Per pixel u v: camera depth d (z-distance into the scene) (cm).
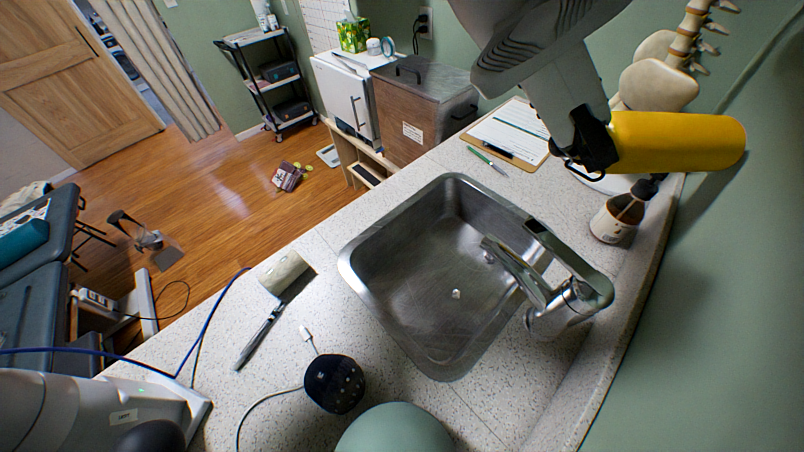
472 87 74.1
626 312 27.7
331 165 195.3
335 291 40.9
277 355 34.5
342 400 27.1
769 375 9.5
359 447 18.0
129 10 131.7
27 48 153.5
